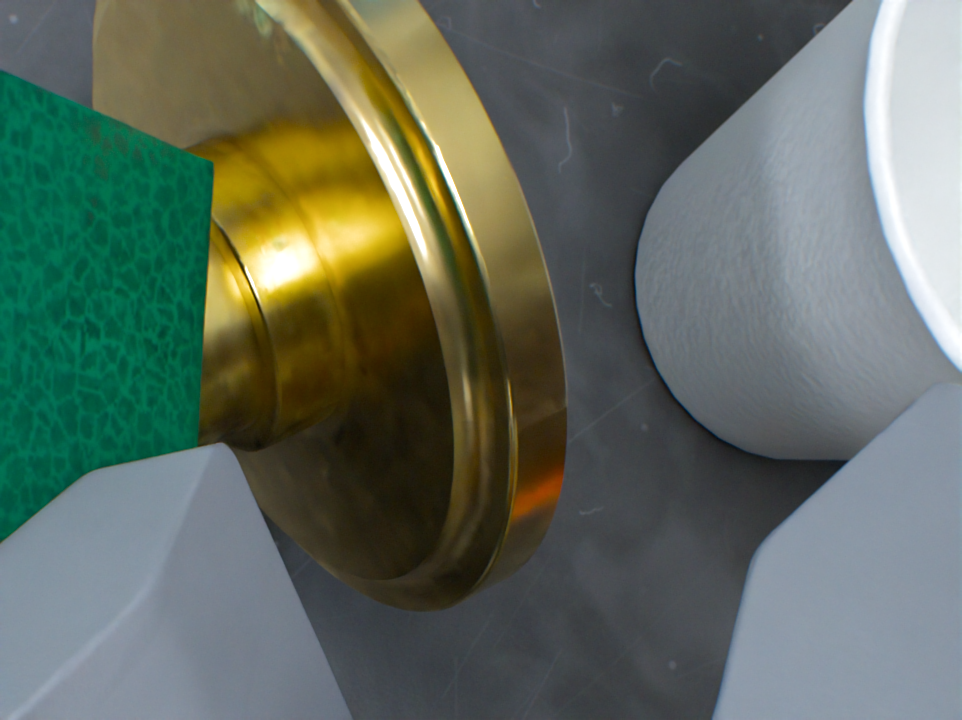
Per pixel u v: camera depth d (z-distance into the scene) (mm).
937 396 145
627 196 307
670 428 306
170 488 165
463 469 218
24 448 181
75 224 186
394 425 225
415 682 287
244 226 220
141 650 150
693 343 290
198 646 158
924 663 119
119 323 192
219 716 159
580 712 296
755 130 269
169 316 199
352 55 205
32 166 181
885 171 231
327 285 223
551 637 295
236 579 169
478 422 214
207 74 227
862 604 125
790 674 120
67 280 186
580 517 299
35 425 182
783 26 320
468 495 221
